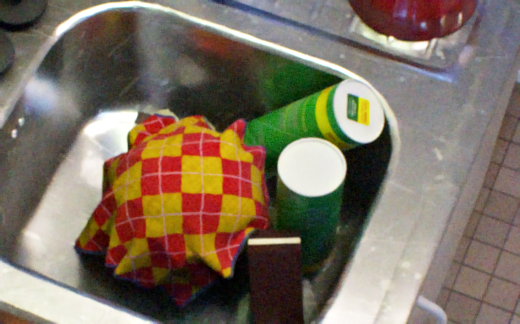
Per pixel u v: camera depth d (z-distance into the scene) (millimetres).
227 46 1465
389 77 1418
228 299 1473
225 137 1387
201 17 1463
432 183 1354
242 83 1504
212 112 1564
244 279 1484
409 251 1315
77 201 1538
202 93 1549
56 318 1293
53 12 1471
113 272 1493
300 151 1356
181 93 1565
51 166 1543
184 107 1577
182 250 1372
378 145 1434
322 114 1372
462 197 1756
